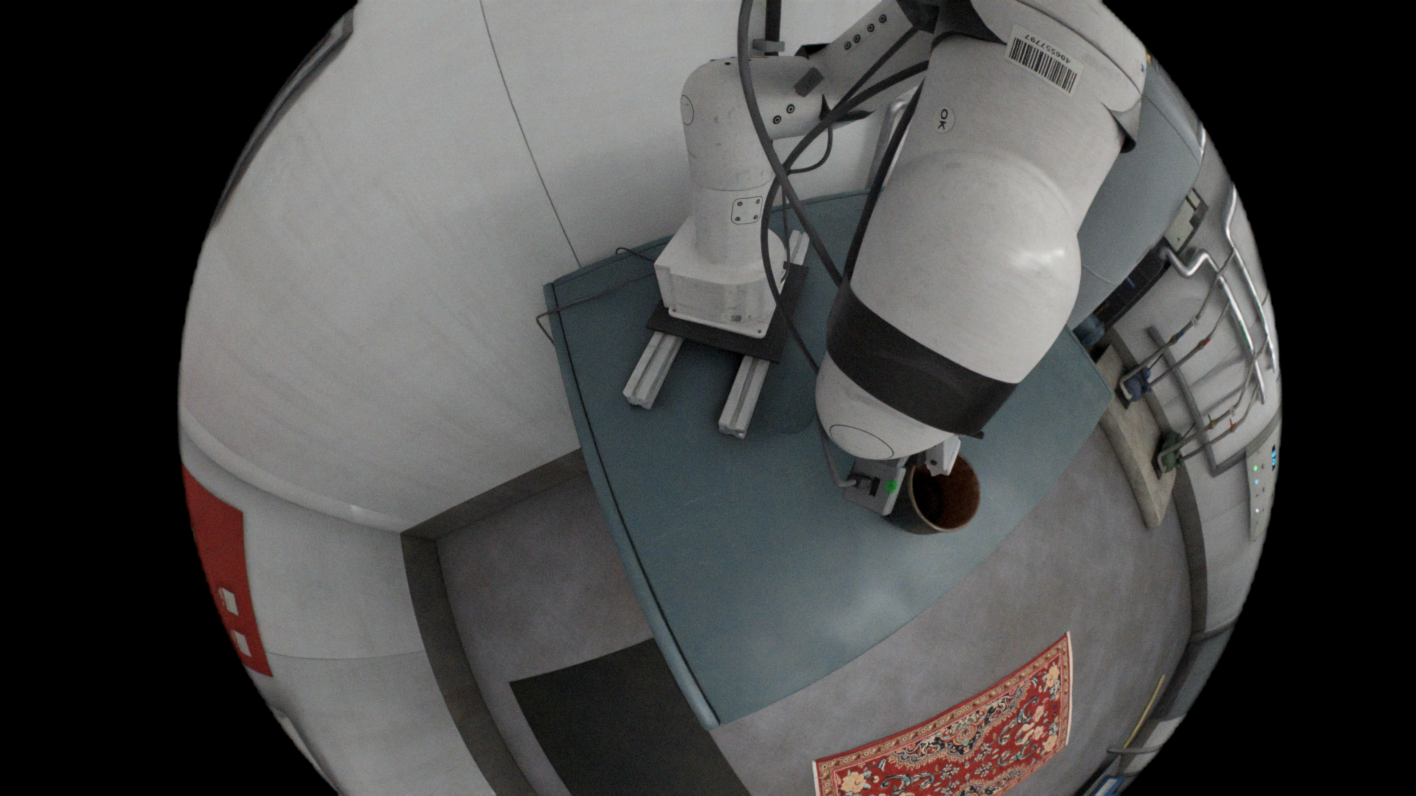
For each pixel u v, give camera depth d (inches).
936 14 2.94
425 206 12.77
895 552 12.81
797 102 7.92
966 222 2.62
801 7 11.20
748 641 11.48
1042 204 2.23
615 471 14.55
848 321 4.54
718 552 13.06
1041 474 13.87
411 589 35.78
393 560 35.03
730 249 12.70
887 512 8.45
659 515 13.72
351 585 24.22
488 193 14.66
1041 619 39.52
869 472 8.86
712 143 8.64
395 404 22.19
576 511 51.36
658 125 16.27
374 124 6.87
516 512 50.97
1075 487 49.88
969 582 44.60
